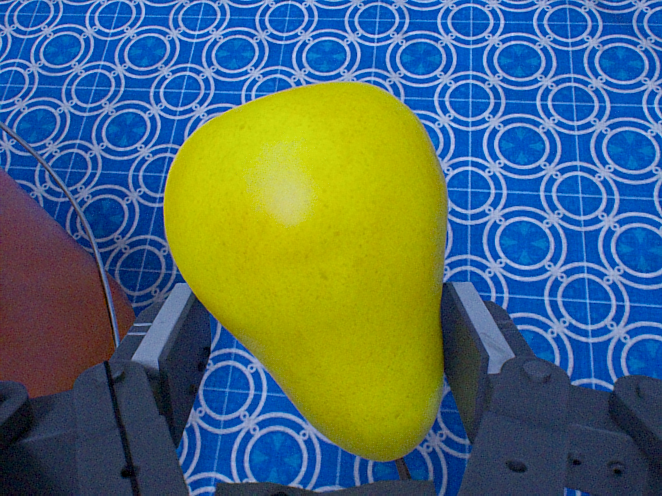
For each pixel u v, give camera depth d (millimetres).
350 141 100
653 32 470
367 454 130
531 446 74
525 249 409
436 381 127
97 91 495
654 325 382
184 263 113
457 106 459
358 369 113
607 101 449
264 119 101
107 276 378
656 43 466
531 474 69
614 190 421
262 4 516
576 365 377
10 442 87
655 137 434
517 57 472
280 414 380
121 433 75
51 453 90
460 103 460
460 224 421
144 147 469
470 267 408
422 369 121
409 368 119
